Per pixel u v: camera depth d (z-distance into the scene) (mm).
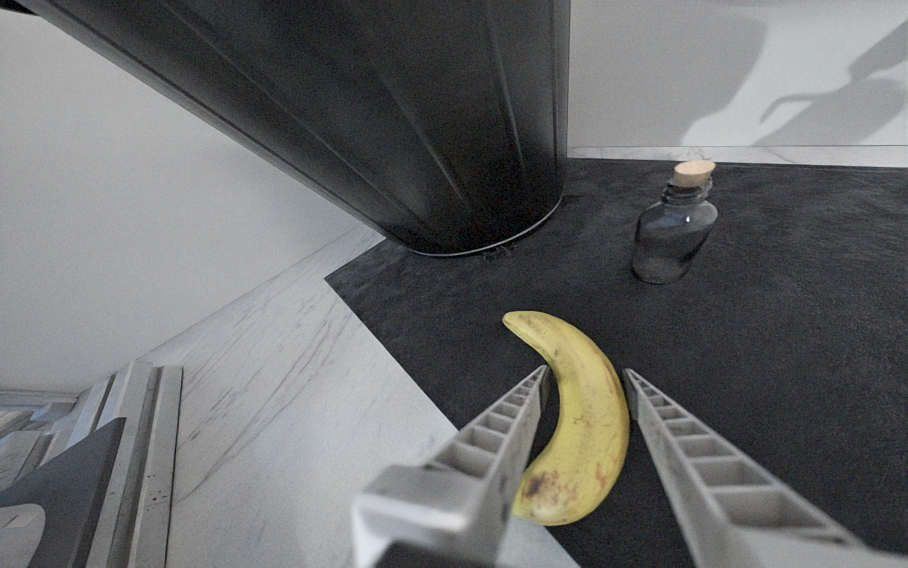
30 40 196
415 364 199
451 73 120
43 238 245
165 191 278
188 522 168
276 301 335
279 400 217
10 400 275
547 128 179
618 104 306
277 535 148
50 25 197
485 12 108
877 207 176
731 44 215
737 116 253
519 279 230
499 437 76
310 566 133
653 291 182
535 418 111
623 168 306
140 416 219
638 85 278
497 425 89
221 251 334
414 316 237
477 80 127
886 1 163
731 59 223
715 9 204
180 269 318
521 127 161
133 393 233
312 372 228
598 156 350
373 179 162
